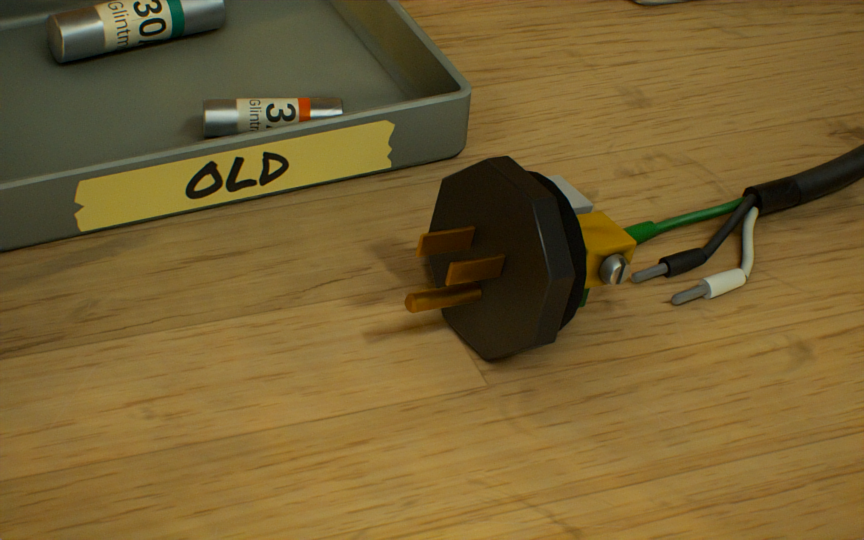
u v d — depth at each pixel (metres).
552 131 0.597
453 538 0.463
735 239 0.562
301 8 0.637
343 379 0.504
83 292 0.523
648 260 0.551
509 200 0.494
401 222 0.557
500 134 0.594
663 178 0.582
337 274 0.537
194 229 0.548
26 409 0.487
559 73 0.623
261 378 0.502
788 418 0.504
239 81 0.601
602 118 0.605
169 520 0.461
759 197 0.564
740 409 0.505
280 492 0.471
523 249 0.493
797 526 0.474
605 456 0.488
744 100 0.618
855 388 0.515
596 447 0.491
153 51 0.611
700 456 0.491
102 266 0.532
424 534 0.464
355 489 0.474
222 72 0.604
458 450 0.487
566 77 0.621
